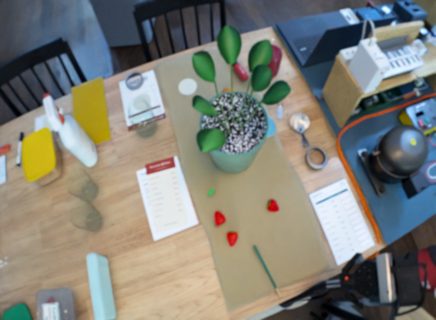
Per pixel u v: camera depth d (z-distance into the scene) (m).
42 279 0.755
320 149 0.888
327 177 0.871
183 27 1.164
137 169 0.889
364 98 0.963
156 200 0.849
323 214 0.822
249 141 0.766
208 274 0.769
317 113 0.959
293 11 2.227
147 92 1.000
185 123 0.942
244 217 0.826
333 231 0.802
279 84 0.608
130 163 0.897
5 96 1.023
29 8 2.406
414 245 1.493
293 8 2.243
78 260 0.781
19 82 2.012
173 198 0.851
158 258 0.786
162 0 1.029
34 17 2.334
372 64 0.672
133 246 0.799
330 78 0.880
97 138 0.928
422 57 0.815
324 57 0.978
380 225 0.793
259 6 2.248
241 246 0.794
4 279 0.748
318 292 0.682
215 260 0.781
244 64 1.042
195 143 0.917
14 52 2.159
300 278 0.757
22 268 0.765
